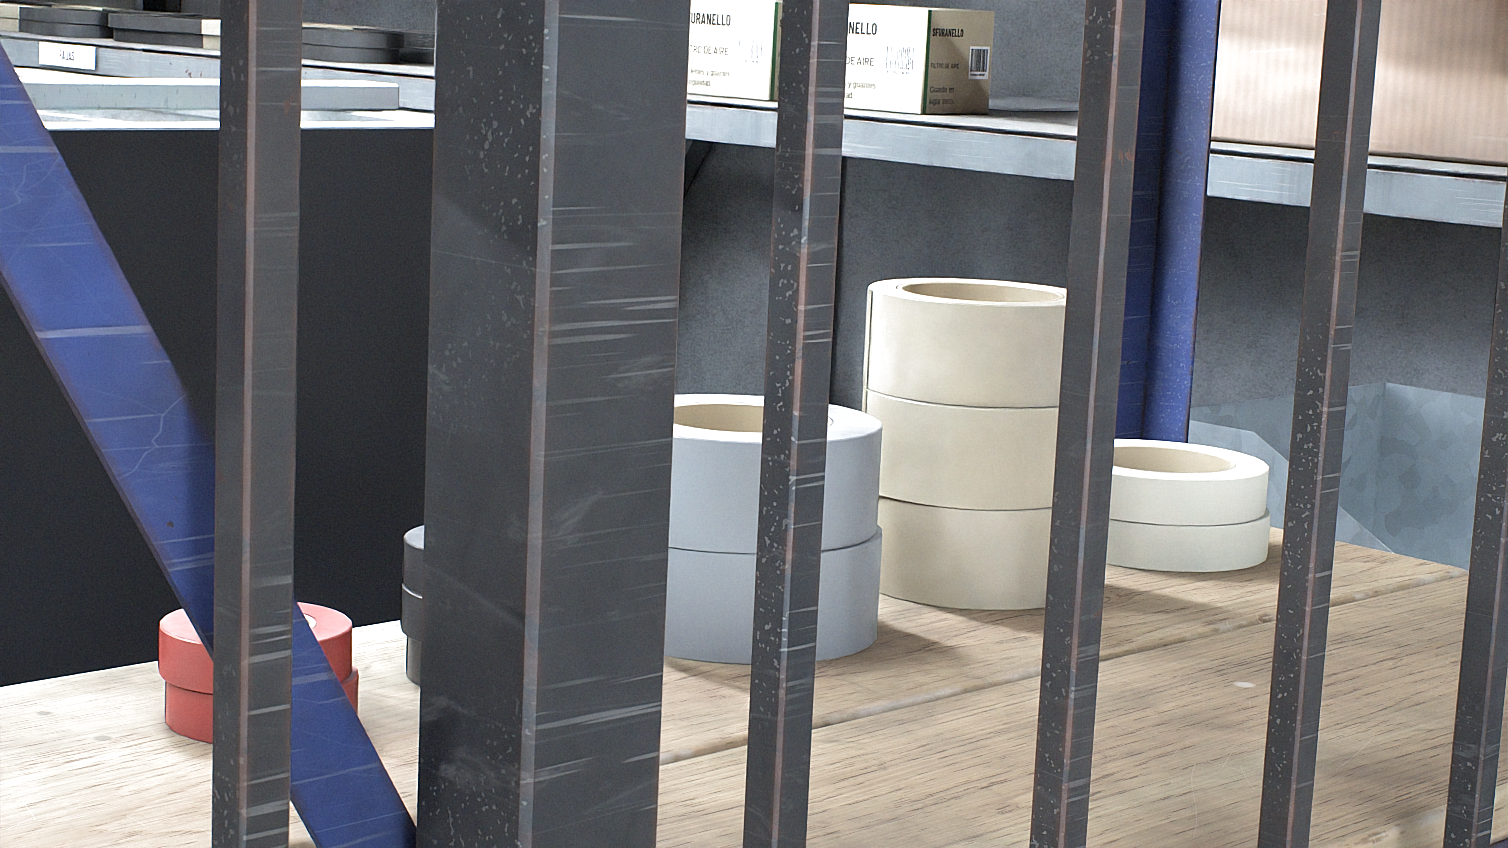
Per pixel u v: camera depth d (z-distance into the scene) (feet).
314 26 8.261
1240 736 3.319
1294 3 5.193
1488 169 4.813
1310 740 2.559
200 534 1.742
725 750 3.154
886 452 3.969
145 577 4.287
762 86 6.285
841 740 3.218
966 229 7.610
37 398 4.099
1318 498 2.504
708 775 3.050
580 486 1.769
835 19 1.937
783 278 1.970
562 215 1.720
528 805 1.784
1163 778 3.122
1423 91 5.011
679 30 1.768
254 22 1.585
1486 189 4.694
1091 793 3.050
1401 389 6.103
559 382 1.741
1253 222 6.870
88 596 4.218
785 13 1.944
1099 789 3.067
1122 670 3.620
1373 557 4.455
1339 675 3.648
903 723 3.306
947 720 3.329
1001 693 3.471
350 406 4.518
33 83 4.487
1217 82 5.340
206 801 2.871
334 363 4.481
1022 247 7.459
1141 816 2.972
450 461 1.808
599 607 1.799
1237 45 5.297
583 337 1.750
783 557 1.996
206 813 2.830
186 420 1.720
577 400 1.755
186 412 1.719
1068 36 7.271
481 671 1.802
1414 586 4.288
